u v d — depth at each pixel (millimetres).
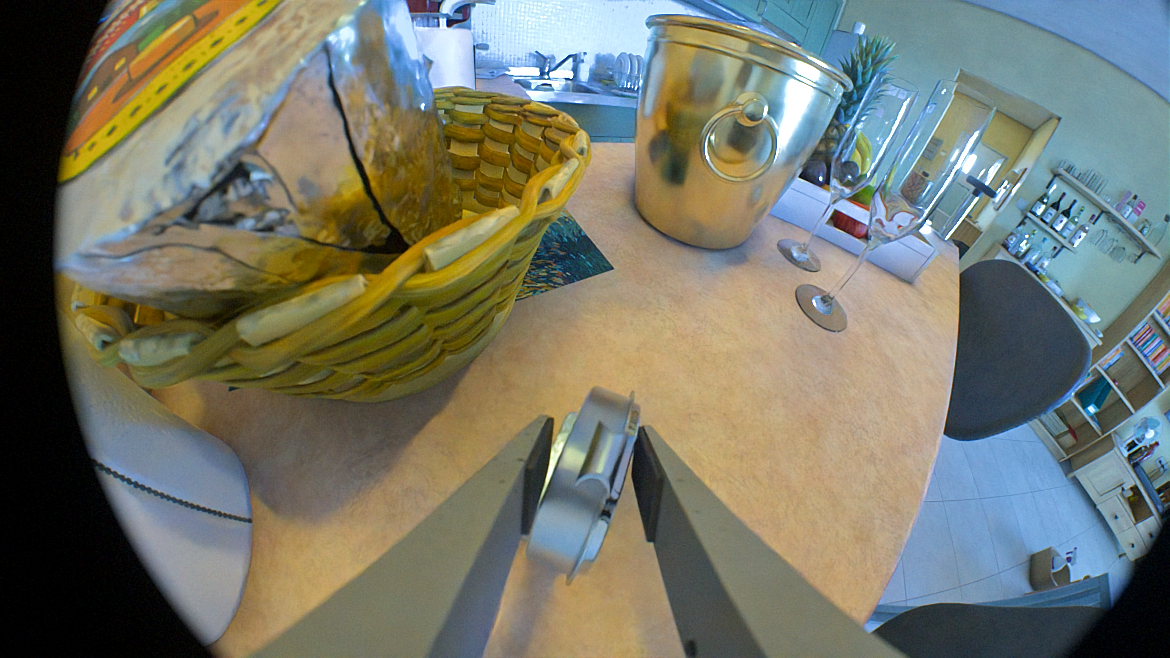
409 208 64
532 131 189
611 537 93
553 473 59
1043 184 1051
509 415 127
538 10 1173
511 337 164
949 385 195
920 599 399
